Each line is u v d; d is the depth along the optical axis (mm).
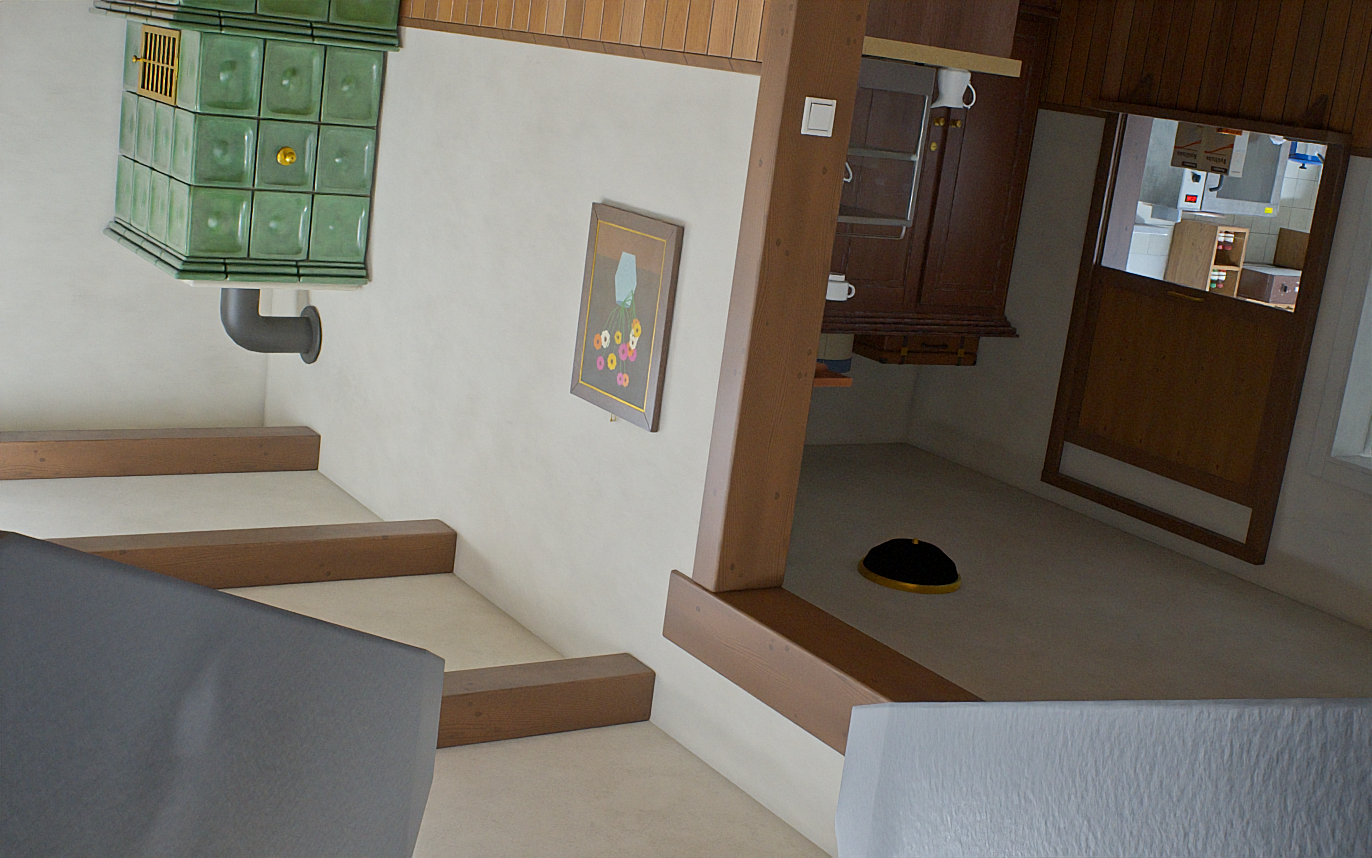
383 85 5284
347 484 5581
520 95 4518
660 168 3942
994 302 6818
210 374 6103
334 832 96
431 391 5016
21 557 55
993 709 95
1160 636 5194
